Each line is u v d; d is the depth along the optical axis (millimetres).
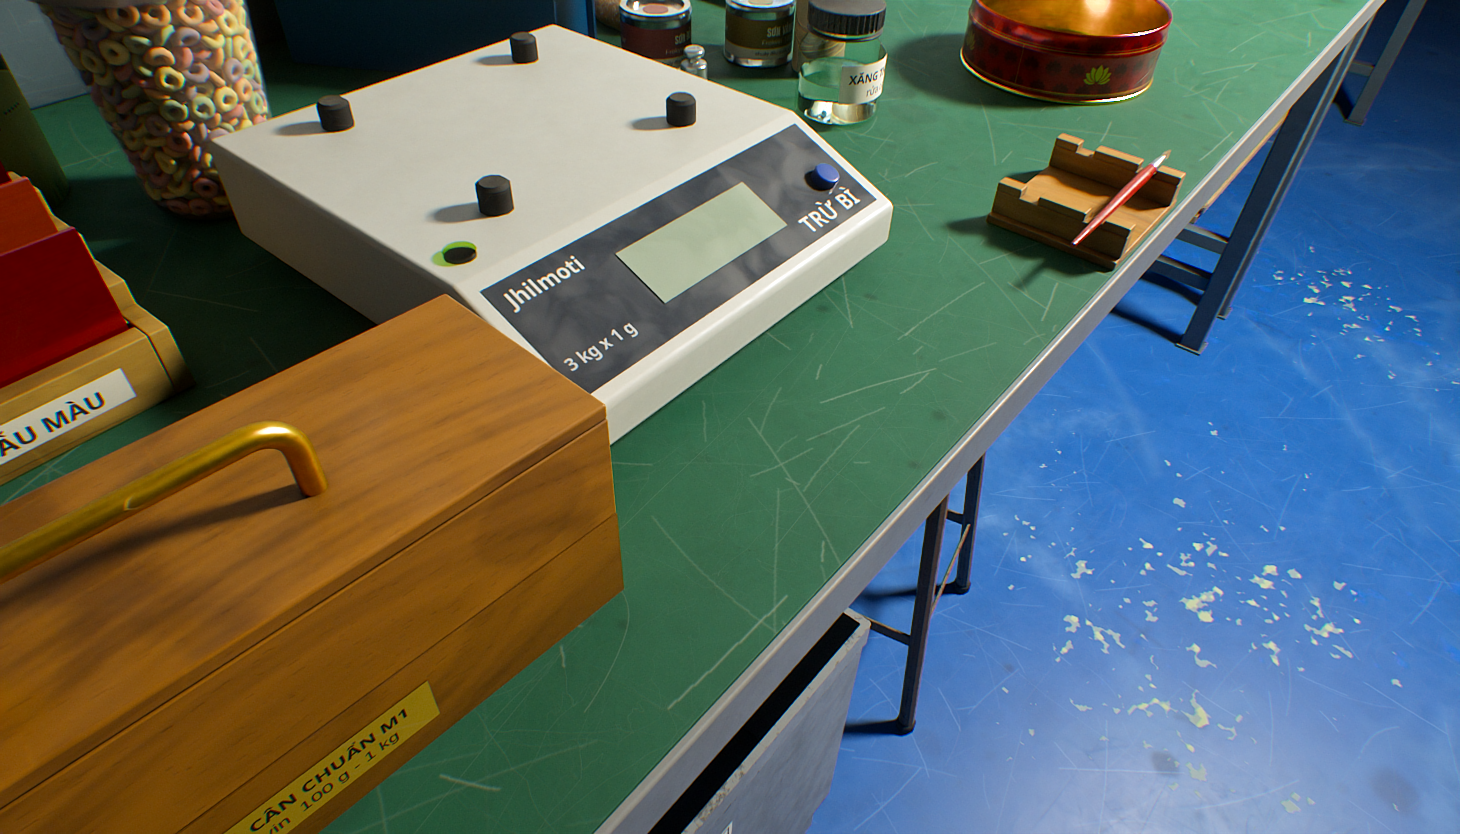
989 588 1438
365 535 259
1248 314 2025
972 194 634
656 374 420
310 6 733
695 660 351
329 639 258
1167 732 1263
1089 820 1168
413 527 262
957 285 549
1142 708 1290
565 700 336
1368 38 3392
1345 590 1458
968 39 797
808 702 795
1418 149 2689
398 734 305
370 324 502
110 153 640
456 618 298
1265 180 1653
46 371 408
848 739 1241
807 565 387
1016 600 1423
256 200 497
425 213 449
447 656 305
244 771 258
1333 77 1520
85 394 417
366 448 285
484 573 298
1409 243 2280
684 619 365
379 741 299
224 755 249
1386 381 1862
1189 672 1336
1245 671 1340
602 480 324
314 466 264
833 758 1015
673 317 437
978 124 720
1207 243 1952
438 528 271
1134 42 726
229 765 252
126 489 227
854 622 855
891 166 662
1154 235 605
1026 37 735
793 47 782
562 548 326
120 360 424
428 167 484
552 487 303
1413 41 3384
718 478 423
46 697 219
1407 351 1941
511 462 282
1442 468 1676
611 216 457
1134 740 1253
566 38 629
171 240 559
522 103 548
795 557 390
